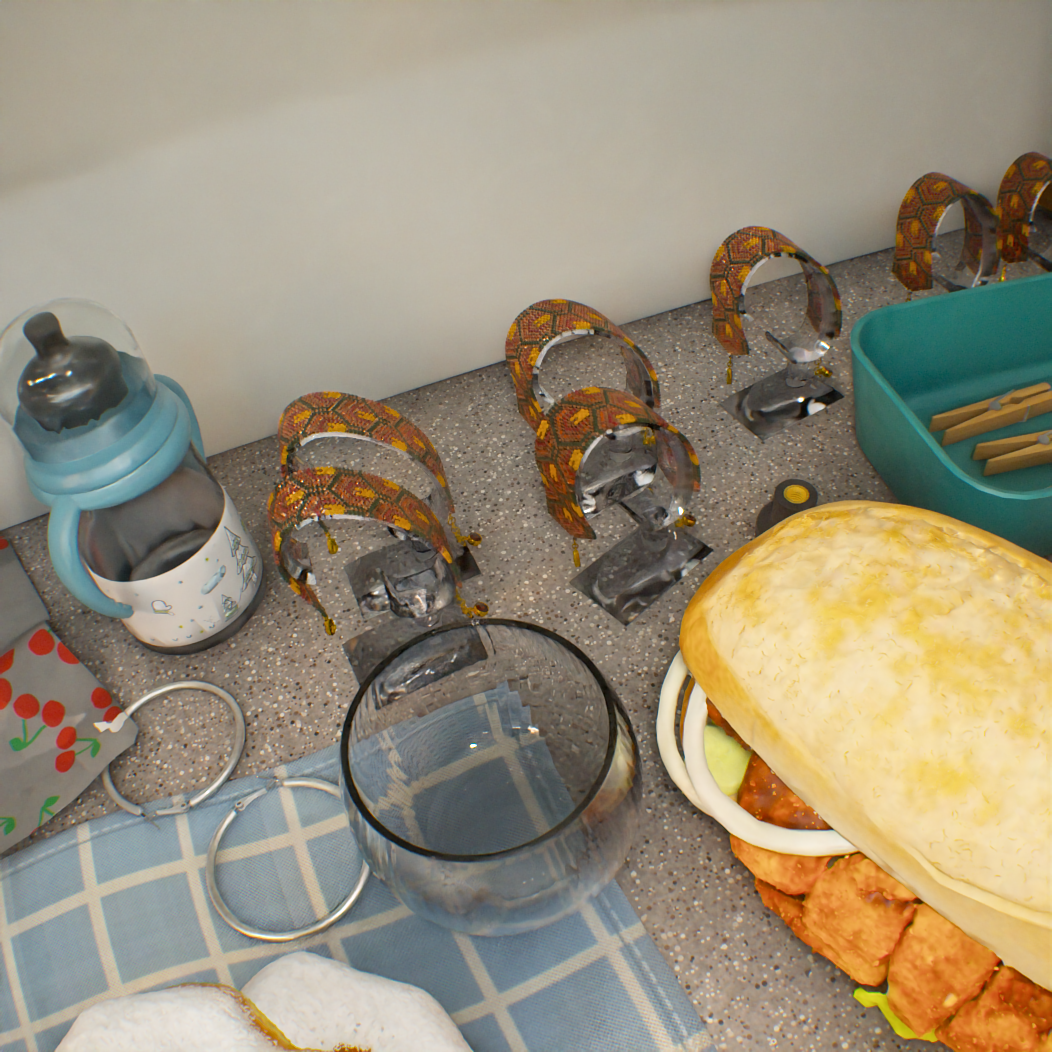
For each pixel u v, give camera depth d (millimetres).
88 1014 195
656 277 495
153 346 419
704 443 439
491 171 418
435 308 461
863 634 215
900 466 376
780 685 222
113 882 314
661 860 302
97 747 352
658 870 300
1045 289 411
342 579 406
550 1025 267
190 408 385
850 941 231
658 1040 260
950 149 497
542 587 390
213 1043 193
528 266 462
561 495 334
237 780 340
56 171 345
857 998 253
